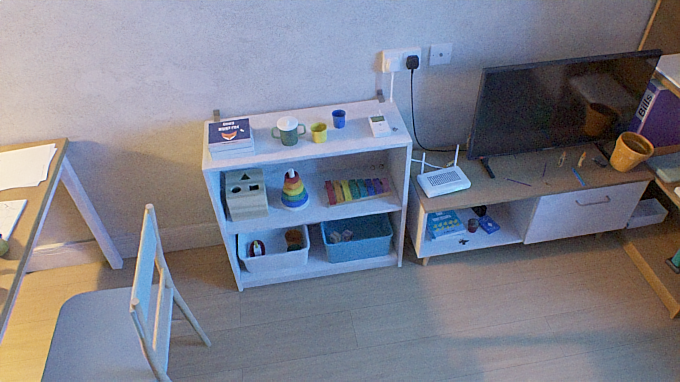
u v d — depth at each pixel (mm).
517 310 2114
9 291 1377
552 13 1874
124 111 1872
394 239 2289
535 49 1975
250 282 2214
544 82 1843
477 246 2202
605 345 1979
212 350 2036
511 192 1993
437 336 2042
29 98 1770
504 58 1982
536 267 2273
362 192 2057
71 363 1523
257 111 1970
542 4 1841
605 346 1976
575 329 2037
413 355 1986
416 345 2017
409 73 1961
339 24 1771
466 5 1797
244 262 2174
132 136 1955
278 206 2058
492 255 2333
